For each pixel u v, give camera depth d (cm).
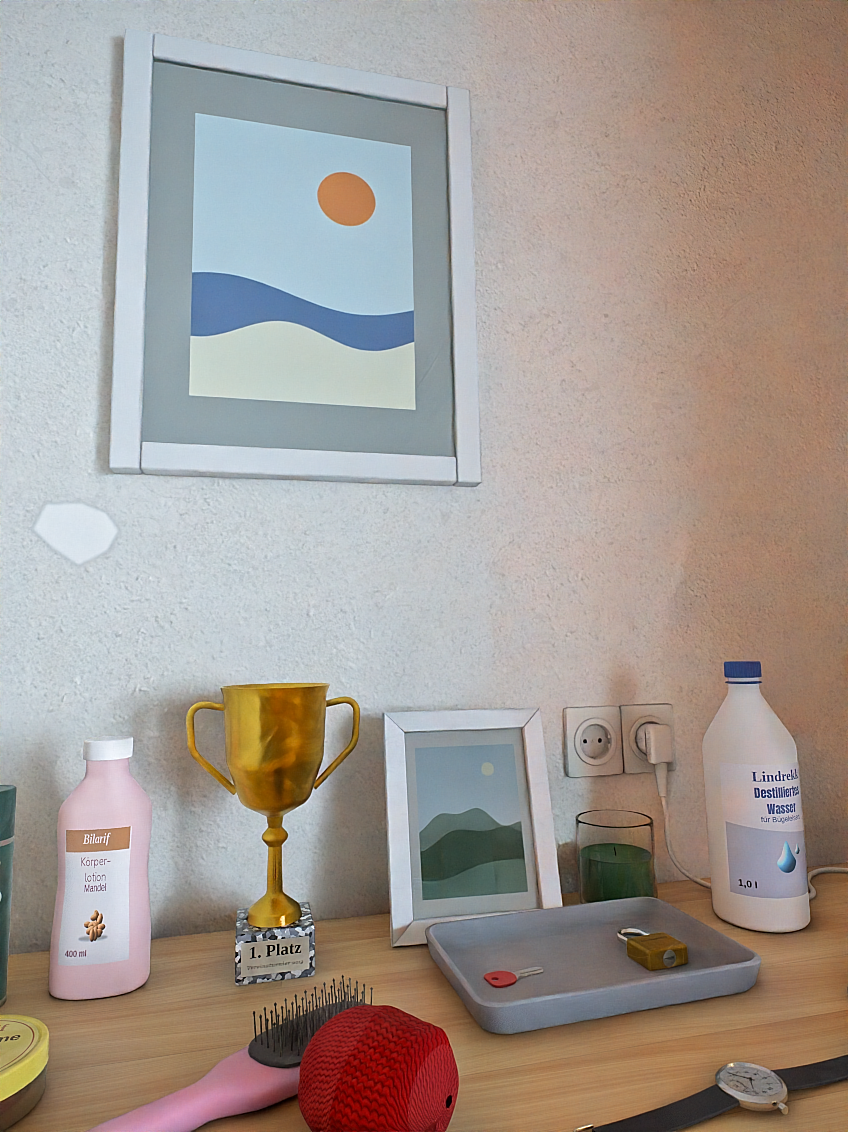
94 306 76.4
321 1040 40.3
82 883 57.2
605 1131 39.3
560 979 57.0
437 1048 38.5
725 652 89.8
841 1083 43.6
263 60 82.0
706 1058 46.5
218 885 72.2
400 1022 39.9
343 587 79.1
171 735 72.9
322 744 63.6
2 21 77.8
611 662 85.8
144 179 76.9
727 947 59.2
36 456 73.1
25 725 69.8
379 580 80.2
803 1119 40.4
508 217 90.1
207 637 75.0
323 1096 37.8
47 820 69.3
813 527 95.5
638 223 94.7
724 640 90.0
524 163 91.6
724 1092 41.8
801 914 66.8
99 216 77.7
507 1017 49.2
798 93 104.4
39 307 75.0
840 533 96.4
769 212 100.4
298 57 85.8
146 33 79.0
